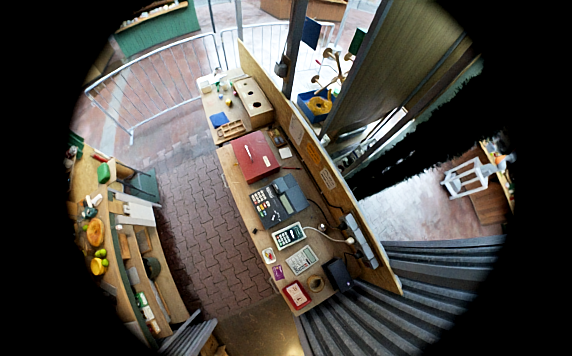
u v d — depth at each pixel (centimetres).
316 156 82.1
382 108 128.7
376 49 54.9
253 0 562.4
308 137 81.4
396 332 37.3
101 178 90.3
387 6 31.6
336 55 71.3
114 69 254.2
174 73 251.7
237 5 87.1
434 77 98.5
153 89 229.4
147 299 80.9
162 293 107.0
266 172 89.5
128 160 170.8
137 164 171.3
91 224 61.0
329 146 194.4
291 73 74.6
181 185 171.8
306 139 84.6
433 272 36.8
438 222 197.1
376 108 121.8
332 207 89.7
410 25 44.3
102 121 187.6
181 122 206.5
